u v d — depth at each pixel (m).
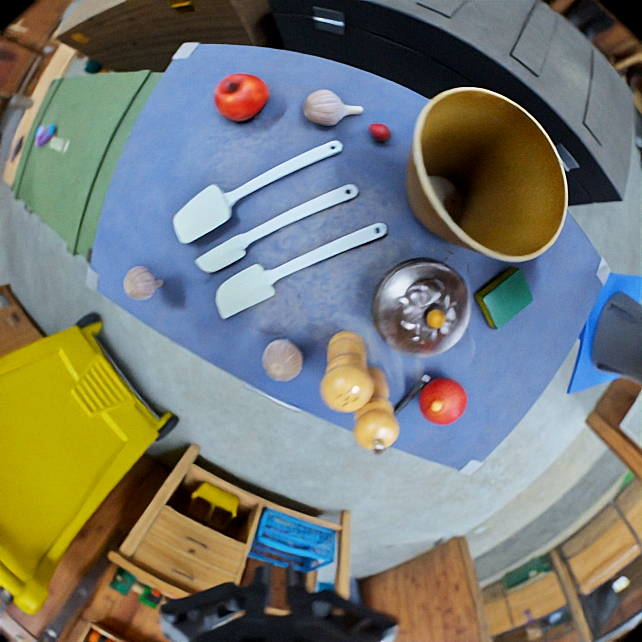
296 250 0.313
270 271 0.316
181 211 0.291
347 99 0.235
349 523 1.292
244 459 1.306
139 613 0.483
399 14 0.168
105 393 0.891
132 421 0.955
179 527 0.827
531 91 0.184
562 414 1.013
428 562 1.496
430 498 1.299
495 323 0.291
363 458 1.207
